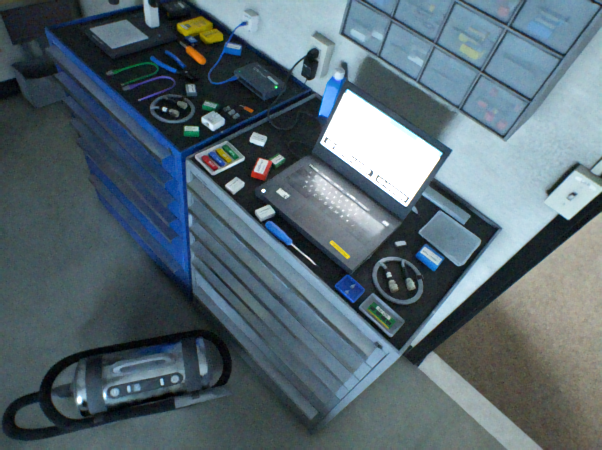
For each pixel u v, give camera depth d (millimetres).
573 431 1813
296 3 1293
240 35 1550
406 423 1702
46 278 1795
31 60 2352
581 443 1787
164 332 1748
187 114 1252
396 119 1034
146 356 1361
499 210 1171
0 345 1598
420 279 1028
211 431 1553
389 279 1002
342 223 1069
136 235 1922
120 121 1234
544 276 2338
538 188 1059
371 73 1235
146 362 1411
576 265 2438
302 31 1334
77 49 1349
